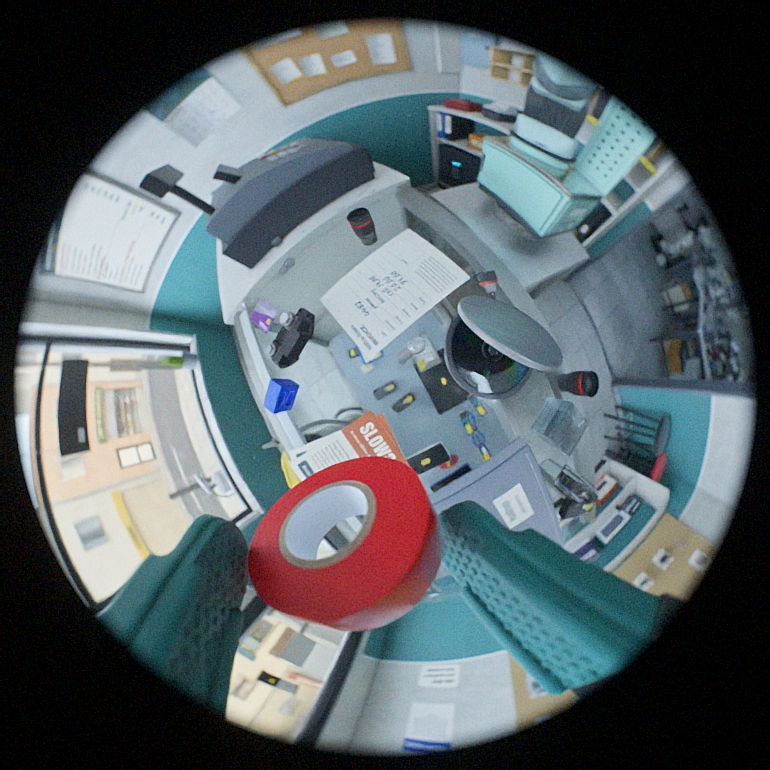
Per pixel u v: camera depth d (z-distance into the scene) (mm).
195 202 95
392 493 50
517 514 207
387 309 269
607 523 428
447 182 903
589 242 364
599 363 861
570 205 114
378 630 636
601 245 369
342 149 151
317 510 62
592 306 835
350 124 297
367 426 277
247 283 334
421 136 468
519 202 212
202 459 1944
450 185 913
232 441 1012
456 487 240
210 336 1181
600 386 867
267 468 1170
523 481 206
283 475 1267
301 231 298
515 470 209
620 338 754
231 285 351
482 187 266
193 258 588
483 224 337
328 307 288
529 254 317
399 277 262
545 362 124
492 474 216
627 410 648
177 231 336
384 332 271
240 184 131
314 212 284
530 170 112
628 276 578
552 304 951
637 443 450
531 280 326
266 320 319
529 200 183
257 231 244
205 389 942
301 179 184
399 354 256
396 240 258
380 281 268
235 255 258
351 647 387
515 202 222
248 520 763
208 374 1045
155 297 513
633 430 600
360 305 277
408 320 263
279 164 130
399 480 55
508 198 228
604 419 857
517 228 298
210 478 1816
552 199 132
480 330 142
